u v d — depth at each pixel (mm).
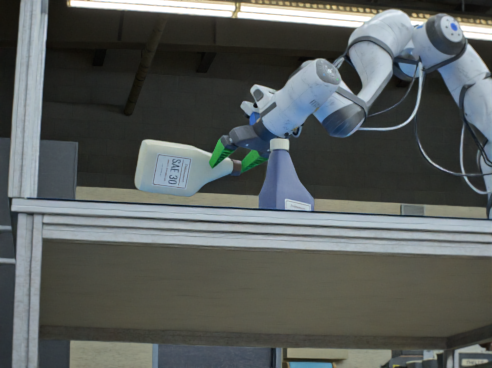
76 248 2144
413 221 1923
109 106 14190
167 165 2699
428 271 2352
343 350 9466
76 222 1842
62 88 14132
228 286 2590
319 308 2955
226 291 2669
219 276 2447
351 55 2861
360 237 1913
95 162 14022
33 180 3594
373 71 2803
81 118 14099
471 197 14782
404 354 5199
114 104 14206
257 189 14308
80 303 2938
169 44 12076
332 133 2702
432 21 2896
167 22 12200
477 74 2967
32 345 1792
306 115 2646
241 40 12304
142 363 9307
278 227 1891
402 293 2672
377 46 2815
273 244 1884
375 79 2787
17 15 11931
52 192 5841
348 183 14528
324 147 14567
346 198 14484
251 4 8913
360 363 9619
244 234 1889
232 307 2956
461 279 2457
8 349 5646
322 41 12463
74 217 1843
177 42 12064
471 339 3448
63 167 5876
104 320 3305
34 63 3177
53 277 2508
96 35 12037
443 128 14903
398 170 14679
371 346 3622
